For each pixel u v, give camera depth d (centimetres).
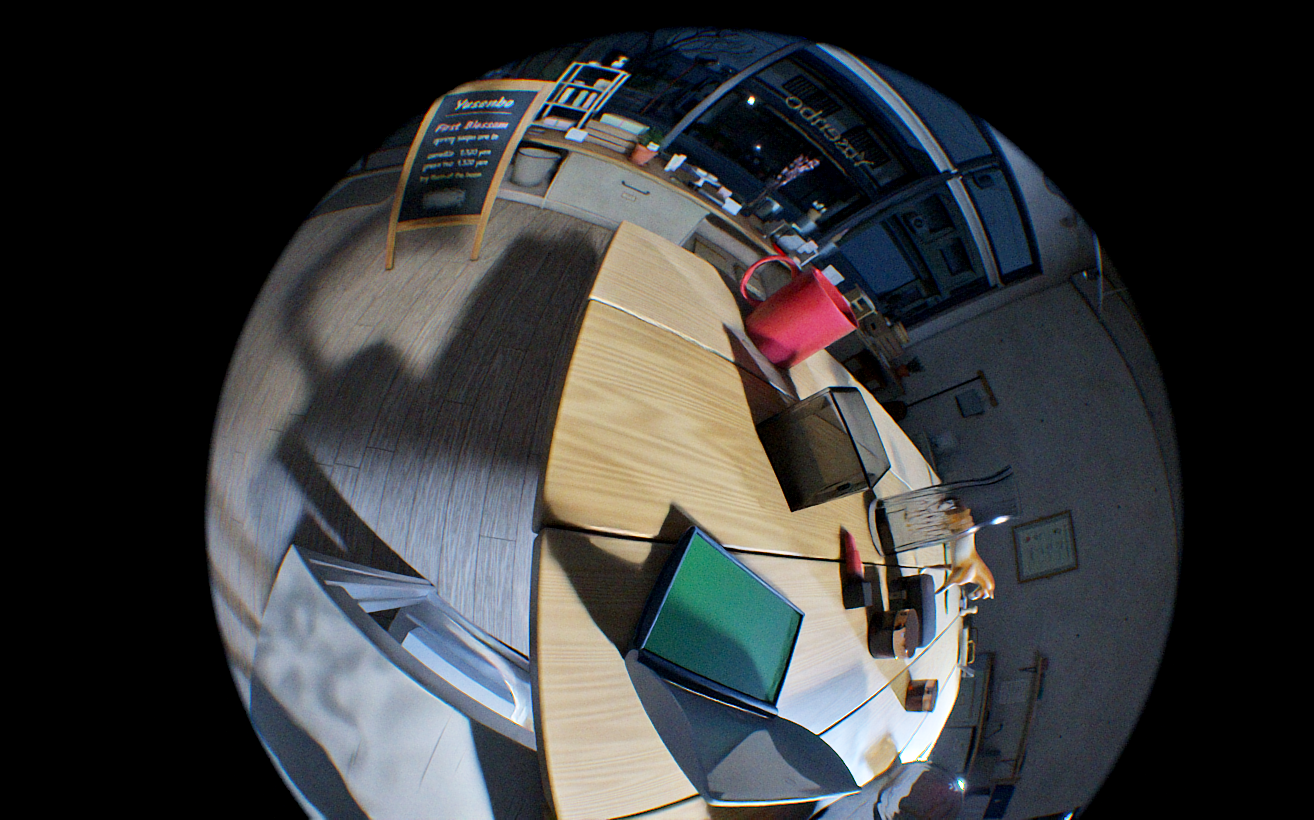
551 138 55.9
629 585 16.1
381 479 54.0
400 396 59.0
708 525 20.3
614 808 11.7
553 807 10.3
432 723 12.5
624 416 18.3
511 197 85.4
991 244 98.5
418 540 59.2
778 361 30.2
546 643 12.8
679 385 21.6
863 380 262.9
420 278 60.8
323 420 40.1
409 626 43.8
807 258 157.0
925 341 236.2
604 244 119.4
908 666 40.0
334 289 32.7
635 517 17.3
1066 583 111.0
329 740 5.6
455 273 70.6
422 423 63.5
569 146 62.2
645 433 18.9
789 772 10.5
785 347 28.3
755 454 24.9
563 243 103.9
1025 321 132.2
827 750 13.7
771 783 8.7
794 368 33.8
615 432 17.7
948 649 65.2
